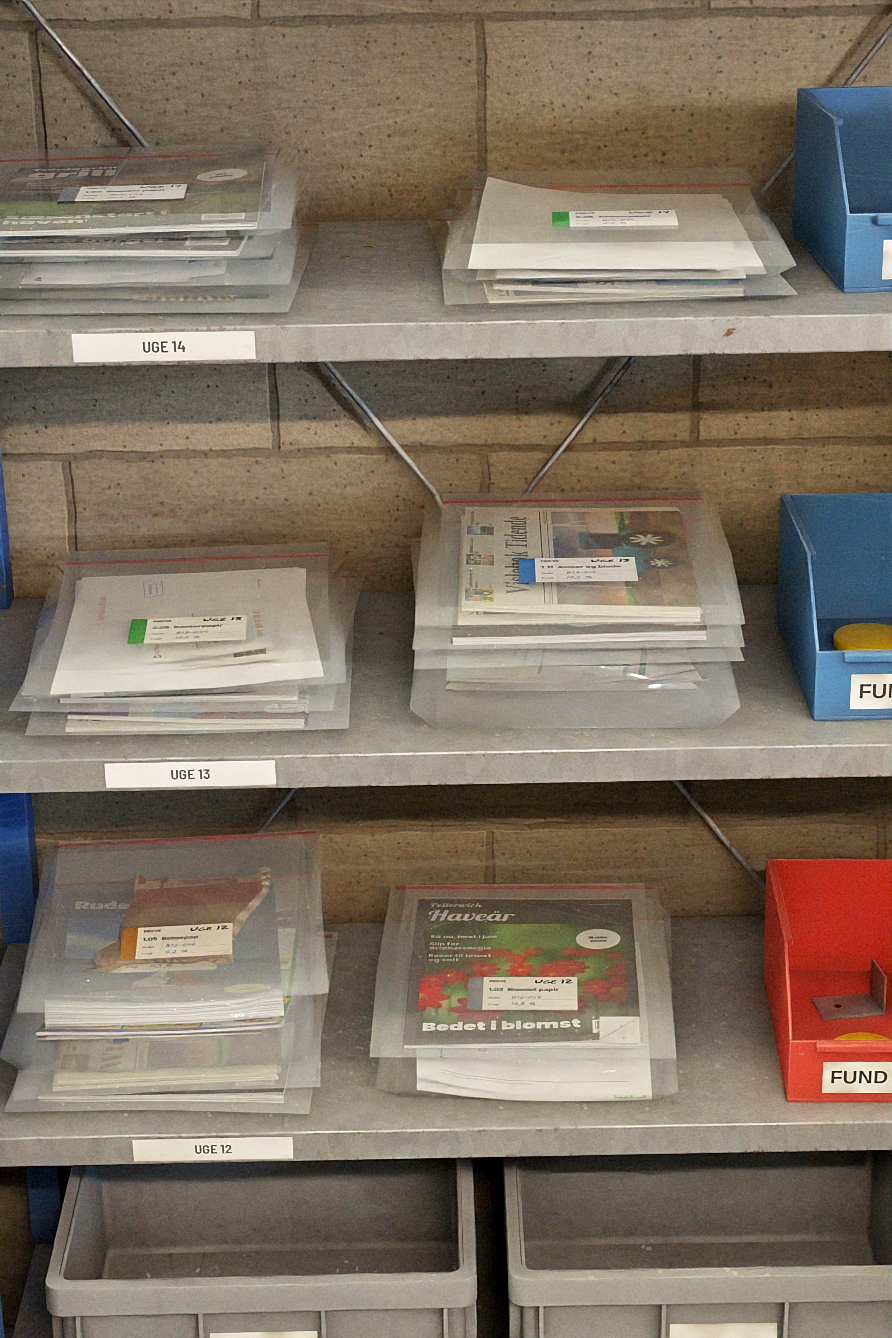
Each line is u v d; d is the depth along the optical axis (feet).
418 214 7.417
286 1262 8.392
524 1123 7.076
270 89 7.277
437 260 6.843
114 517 7.767
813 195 6.752
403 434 7.673
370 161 7.358
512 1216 7.727
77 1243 7.794
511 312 6.259
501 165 7.365
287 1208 8.415
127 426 7.657
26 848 8.025
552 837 8.194
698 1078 7.288
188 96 7.283
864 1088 7.128
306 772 6.635
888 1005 7.644
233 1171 8.358
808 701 6.855
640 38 7.230
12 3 7.181
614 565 6.886
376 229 7.251
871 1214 8.393
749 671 7.119
